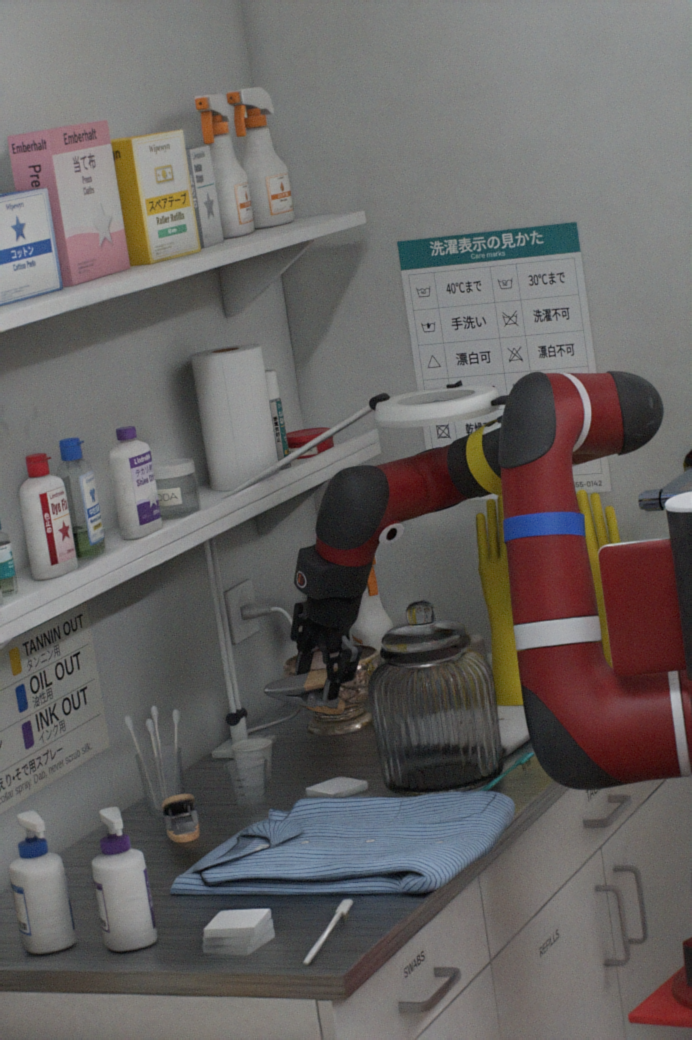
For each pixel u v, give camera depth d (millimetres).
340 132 4133
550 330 4060
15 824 3423
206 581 3939
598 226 3995
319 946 2959
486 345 4108
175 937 3084
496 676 3919
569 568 3223
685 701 3176
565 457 3242
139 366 3791
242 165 3969
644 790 3891
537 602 3221
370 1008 2984
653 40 3898
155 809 3636
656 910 3909
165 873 3338
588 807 3670
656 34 3895
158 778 3772
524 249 4049
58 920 3088
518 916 3409
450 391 3683
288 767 3752
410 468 3637
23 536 3481
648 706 3182
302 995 2906
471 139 4047
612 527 3812
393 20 4057
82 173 3417
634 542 3143
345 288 4187
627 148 3950
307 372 4246
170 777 3804
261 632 4093
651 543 3137
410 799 3385
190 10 3998
